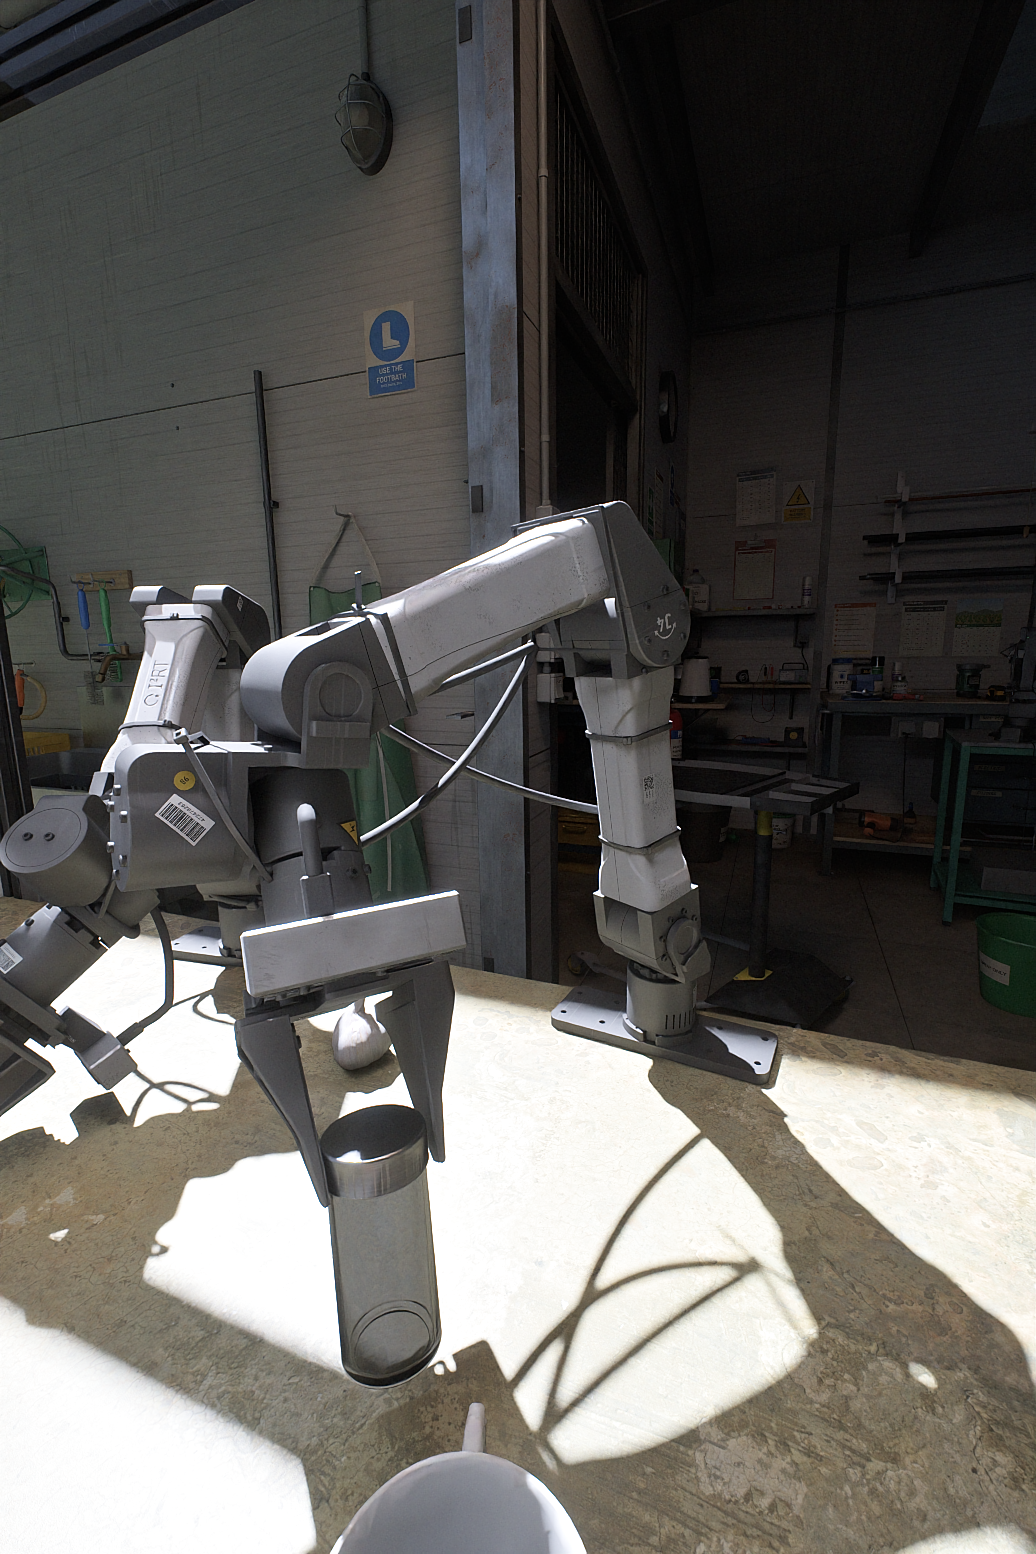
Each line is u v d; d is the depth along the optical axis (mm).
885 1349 349
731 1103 536
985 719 3087
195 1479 299
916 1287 382
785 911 3015
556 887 1974
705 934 2635
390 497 1844
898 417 3554
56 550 2326
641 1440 311
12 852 459
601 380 2513
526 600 434
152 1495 293
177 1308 377
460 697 1877
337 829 365
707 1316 367
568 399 4134
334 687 345
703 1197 446
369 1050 572
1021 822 3110
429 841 1997
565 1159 481
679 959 564
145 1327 366
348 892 354
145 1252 412
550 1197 448
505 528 1548
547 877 1872
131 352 2065
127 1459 307
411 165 1665
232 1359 349
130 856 307
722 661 4086
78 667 2389
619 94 2151
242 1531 281
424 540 1831
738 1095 546
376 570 1821
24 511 2347
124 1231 427
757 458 3824
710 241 3454
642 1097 545
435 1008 323
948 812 3342
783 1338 355
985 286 3316
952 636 3643
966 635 3617
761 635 3982
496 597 420
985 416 3424
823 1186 453
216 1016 676
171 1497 293
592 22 1851
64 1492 295
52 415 2223
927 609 3659
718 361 3807
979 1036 2046
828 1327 360
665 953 564
